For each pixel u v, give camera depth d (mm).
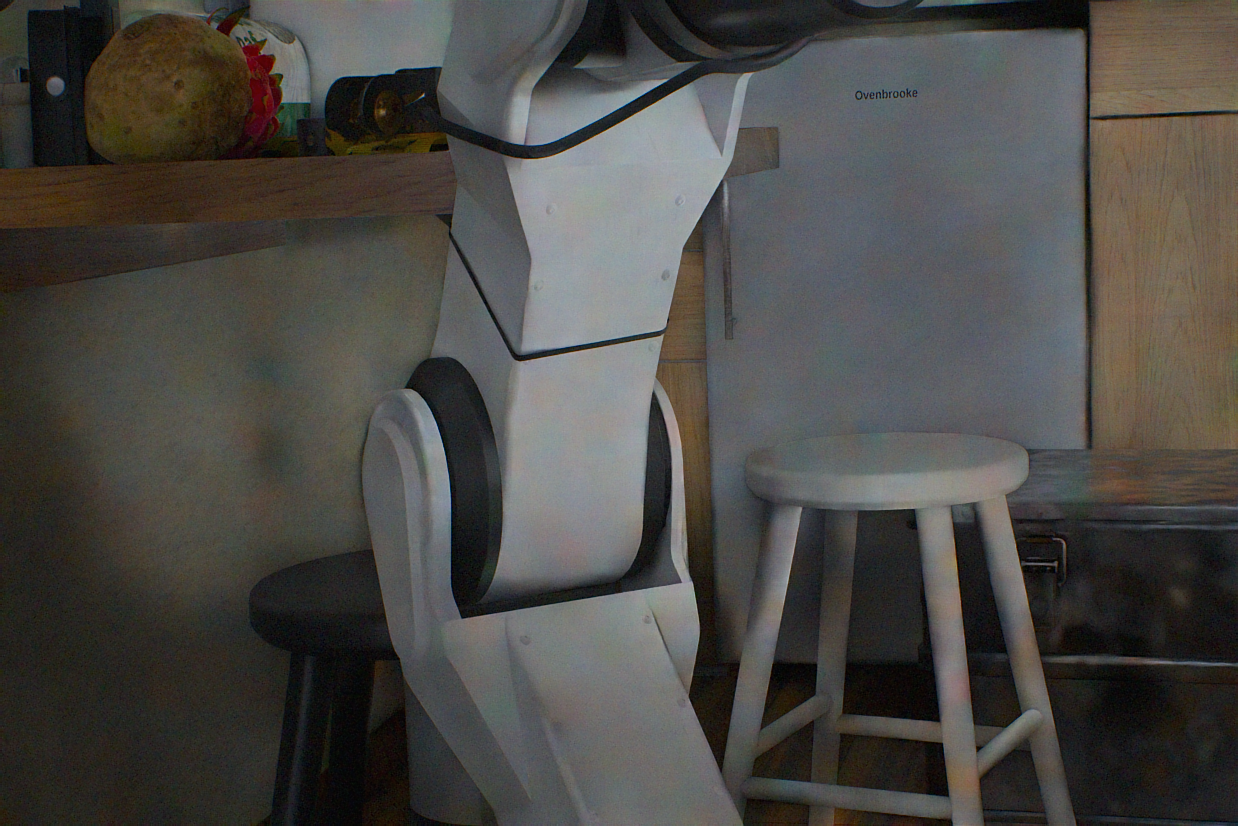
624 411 1404
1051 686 2658
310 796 1711
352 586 1769
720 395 3278
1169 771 2633
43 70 1836
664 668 1416
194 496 2400
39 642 2073
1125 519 2592
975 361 3191
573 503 1407
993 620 2666
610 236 1330
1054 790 2411
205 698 2427
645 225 1338
